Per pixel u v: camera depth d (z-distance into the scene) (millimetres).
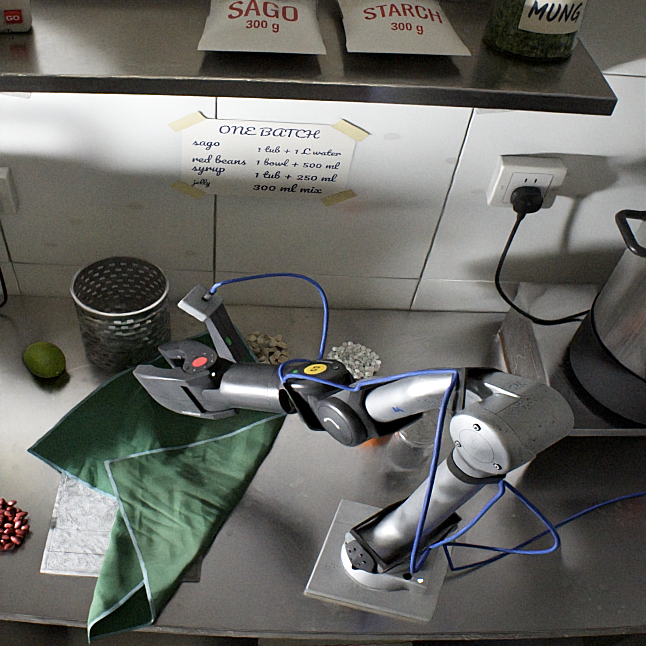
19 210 1191
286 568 966
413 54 767
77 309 1138
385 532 849
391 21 748
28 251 1263
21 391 1187
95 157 1100
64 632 1455
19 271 1304
